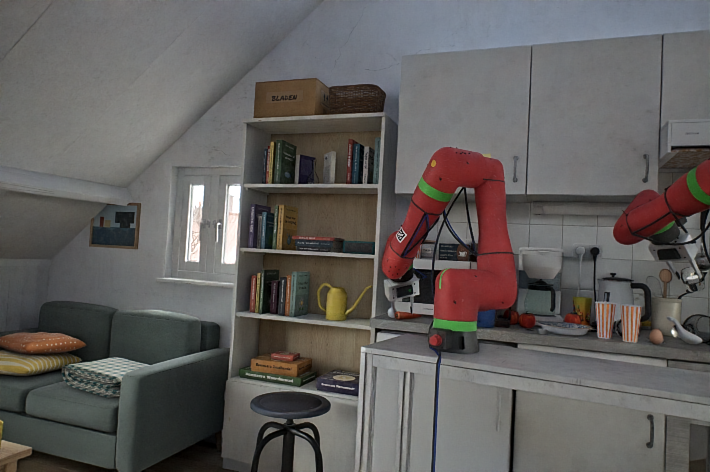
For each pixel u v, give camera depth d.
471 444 2.009
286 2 2.846
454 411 2.038
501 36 2.651
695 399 1.193
